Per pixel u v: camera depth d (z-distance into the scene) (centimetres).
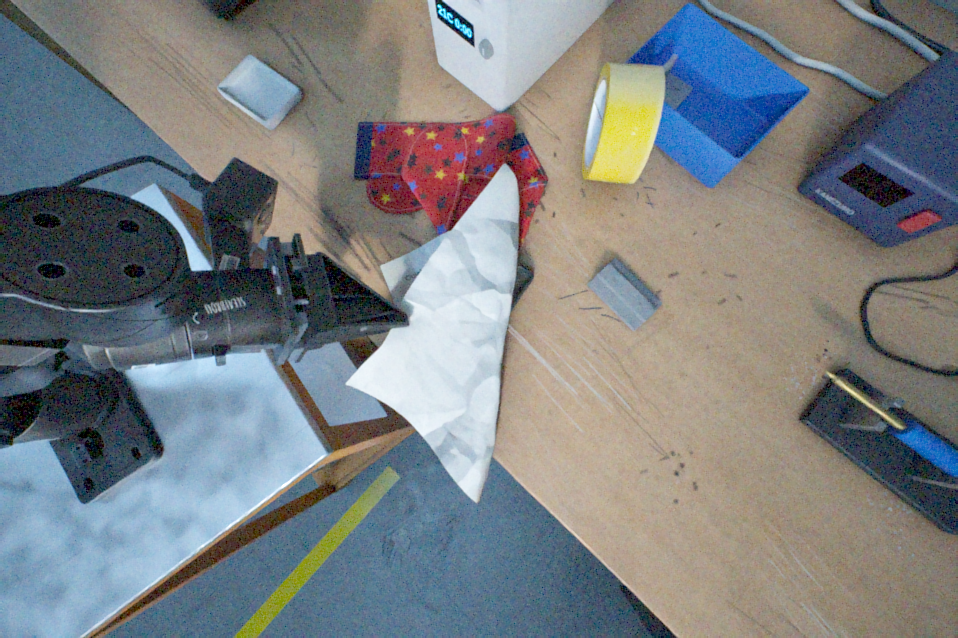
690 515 35.7
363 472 113.5
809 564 34.8
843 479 36.1
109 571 37.6
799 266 40.0
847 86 43.7
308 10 47.3
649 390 37.9
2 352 18.2
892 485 35.0
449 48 41.5
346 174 43.1
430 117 44.2
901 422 32.8
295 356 31.2
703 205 41.5
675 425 37.3
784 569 34.8
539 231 41.3
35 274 15.5
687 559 35.0
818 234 40.6
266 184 28.4
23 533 38.4
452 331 36.5
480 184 42.0
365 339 105.7
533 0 34.2
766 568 34.8
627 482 36.4
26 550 38.2
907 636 33.8
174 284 17.8
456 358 36.6
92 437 39.1
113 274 16.7
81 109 138.2
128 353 22.4
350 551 109.5
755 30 44.7
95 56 46.4
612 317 39.3
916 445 32.5
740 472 36.3
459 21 37.1
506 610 105.9
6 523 38.7
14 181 133.4
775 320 39.0
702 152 39.0
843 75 43.4
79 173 133.7
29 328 17.6
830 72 43.8
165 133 44.5
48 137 136.3
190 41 46.7
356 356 101.9
